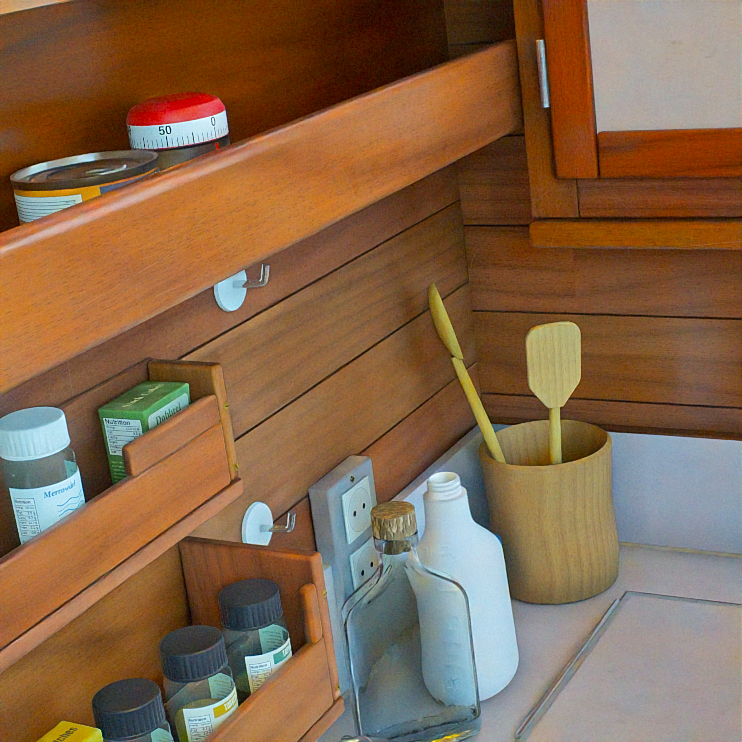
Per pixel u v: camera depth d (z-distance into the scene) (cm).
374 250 135.8
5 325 70.9
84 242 75.5
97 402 101.7
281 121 120.5
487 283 152.3
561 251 147.4
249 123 116.6
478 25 143.5
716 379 144.3
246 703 98.9
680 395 146.6
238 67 114.9
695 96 113.0
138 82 104.4
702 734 119.6
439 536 123.6
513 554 142.5
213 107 96.8
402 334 141.2
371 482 132.5
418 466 145.4
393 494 141.1
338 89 128.0
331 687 108.0
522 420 154.8
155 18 105.7
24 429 90.4
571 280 147.9
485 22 143.1
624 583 145.3
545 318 150.6
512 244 149.6
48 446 91.0
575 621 139.4
